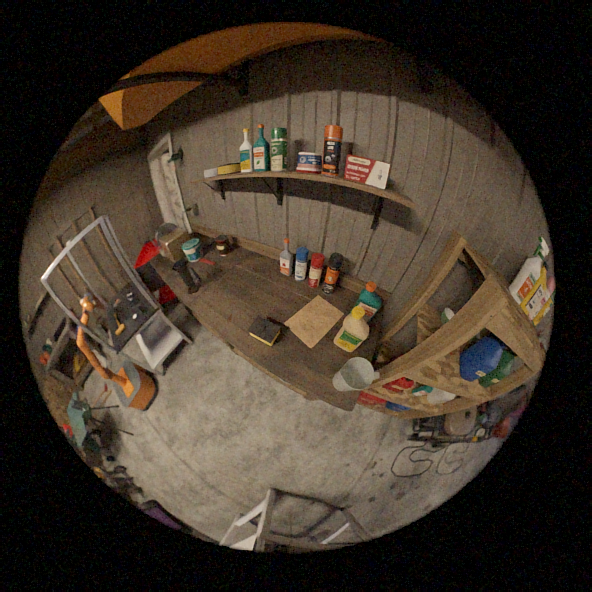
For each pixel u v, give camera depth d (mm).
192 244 955
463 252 323
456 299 471
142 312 880
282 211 790
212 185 905
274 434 901
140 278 1201
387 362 794
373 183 374
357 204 556
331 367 545
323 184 576
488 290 137
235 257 1050
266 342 601
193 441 729
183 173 939
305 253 743
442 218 356
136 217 1397
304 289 841
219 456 676
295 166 574
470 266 320
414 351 411
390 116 209
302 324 687
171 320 1660
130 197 1151
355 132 340
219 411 1008
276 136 391
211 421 923
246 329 664
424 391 517
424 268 531
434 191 314
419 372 371
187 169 900
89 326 965
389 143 298
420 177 321
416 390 583
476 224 240
